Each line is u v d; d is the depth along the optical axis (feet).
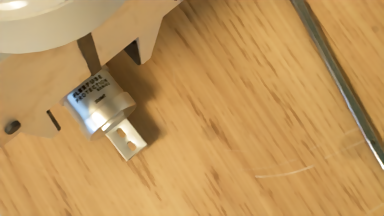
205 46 1.577
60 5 0.797
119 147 1.495
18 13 0.783
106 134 1.498
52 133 1.389
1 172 1.544
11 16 0.789
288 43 1.577
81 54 1.085
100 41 1.095
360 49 1.575
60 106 1.561
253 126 1.555
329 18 1.584
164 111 1.559
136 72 1.570
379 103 1.561
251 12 1.586
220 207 1.534
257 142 1.551
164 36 1.580
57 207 1.534
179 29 1.582
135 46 1.347
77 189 1.539
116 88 1.493
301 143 1.550
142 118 1.558
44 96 1.110
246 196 1.536
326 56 1.559
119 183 1.540
